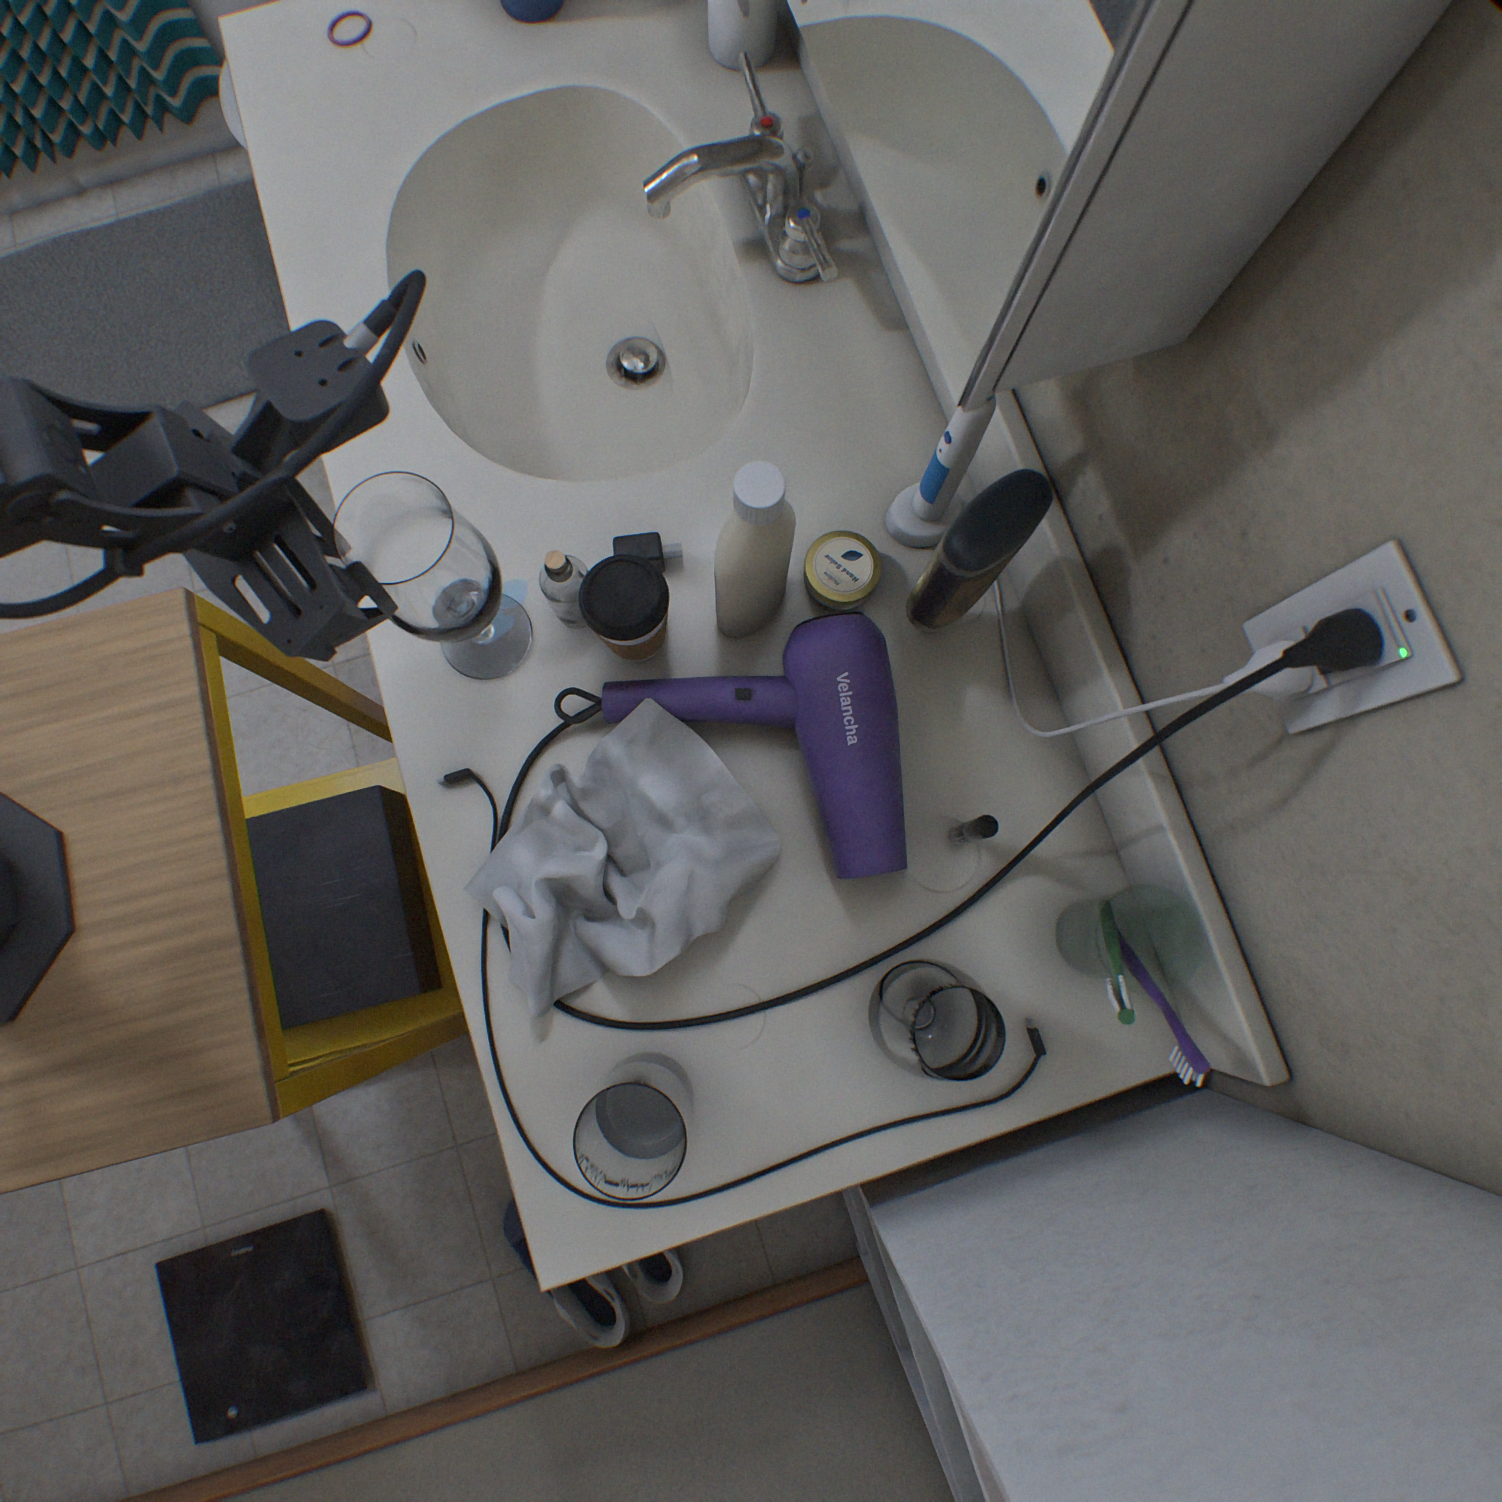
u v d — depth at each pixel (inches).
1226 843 22.42
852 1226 56.59
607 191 35.51
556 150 33.77
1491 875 14.84
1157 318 16.75
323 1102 57.40
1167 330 17.33
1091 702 25.50
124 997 26.43
